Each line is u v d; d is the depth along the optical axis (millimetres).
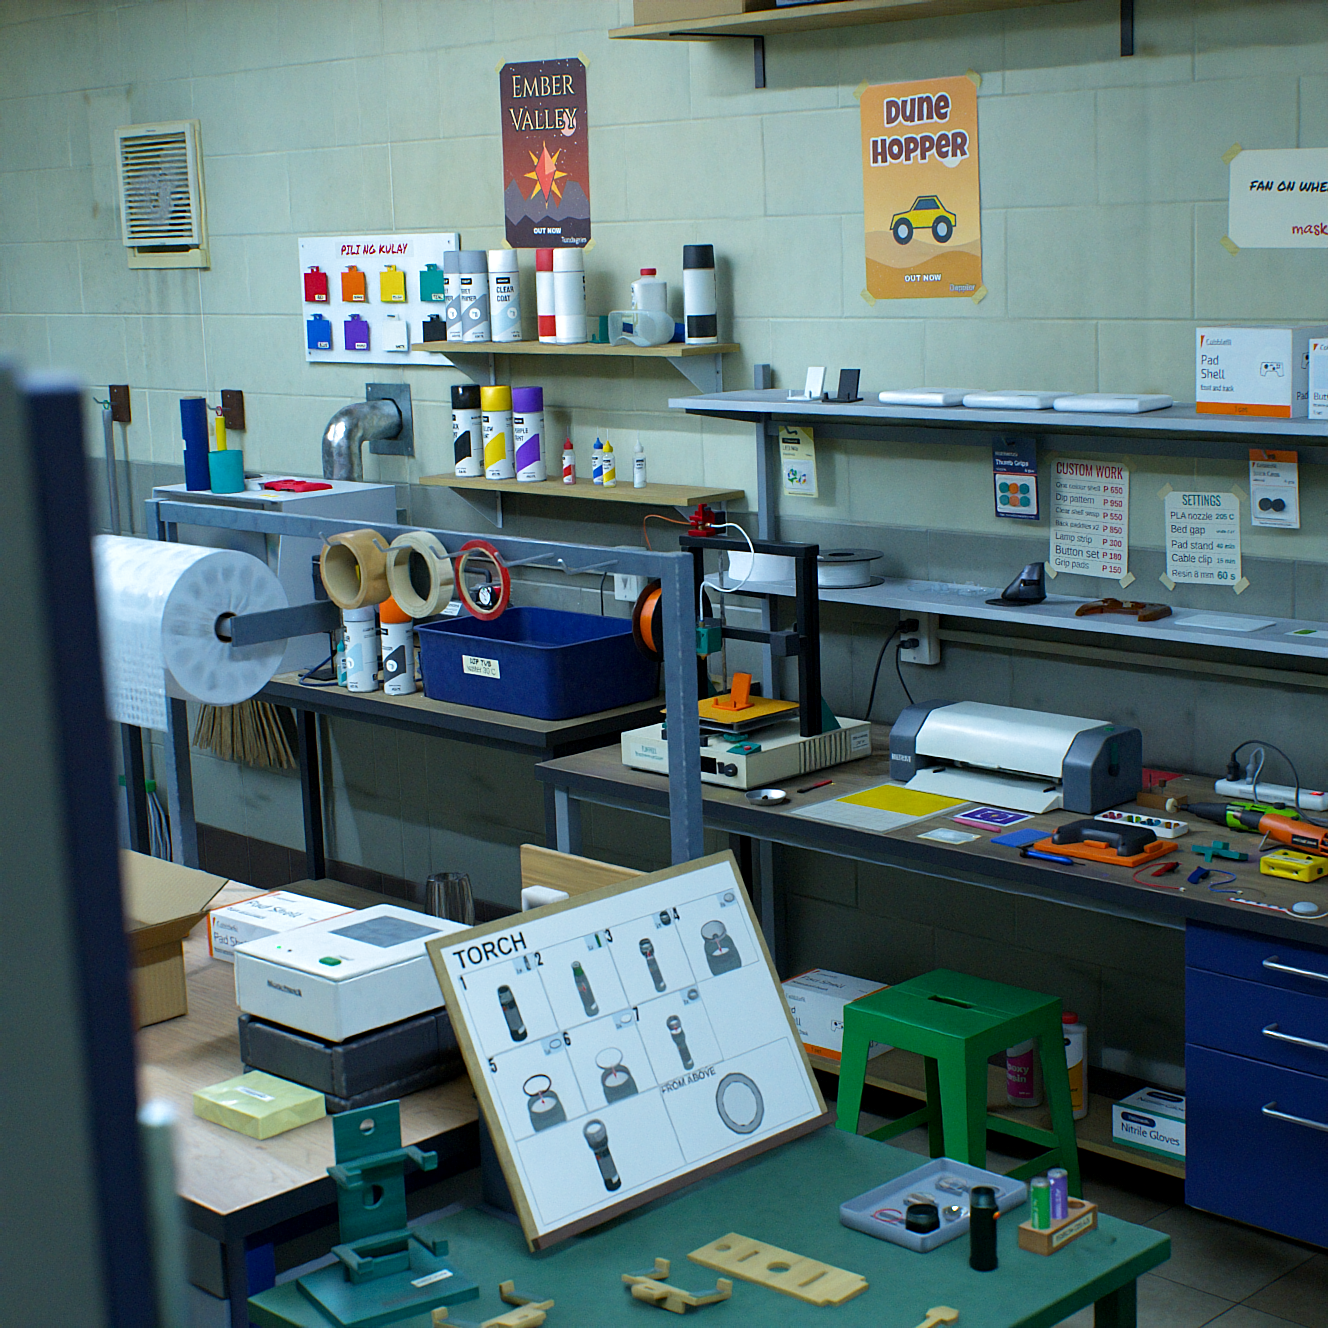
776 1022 2665
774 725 4453
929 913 4751
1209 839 3818
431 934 2655
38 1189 377
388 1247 2321
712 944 2645
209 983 3025
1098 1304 2382
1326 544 3992
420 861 5924
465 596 2938
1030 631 4461
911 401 4283
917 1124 4362
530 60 5186
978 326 4436
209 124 6070
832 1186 2523
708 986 2621
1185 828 3852
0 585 362
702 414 4701
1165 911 3540
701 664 4540
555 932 2514
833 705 4848
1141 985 4407
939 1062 4016
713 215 4872
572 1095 2455
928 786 4187
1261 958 3467
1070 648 4381
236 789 6462
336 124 5701
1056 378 4329
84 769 378
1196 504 4157
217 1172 2418
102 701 379
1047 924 4542
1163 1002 4377
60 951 376
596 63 5043
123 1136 390
